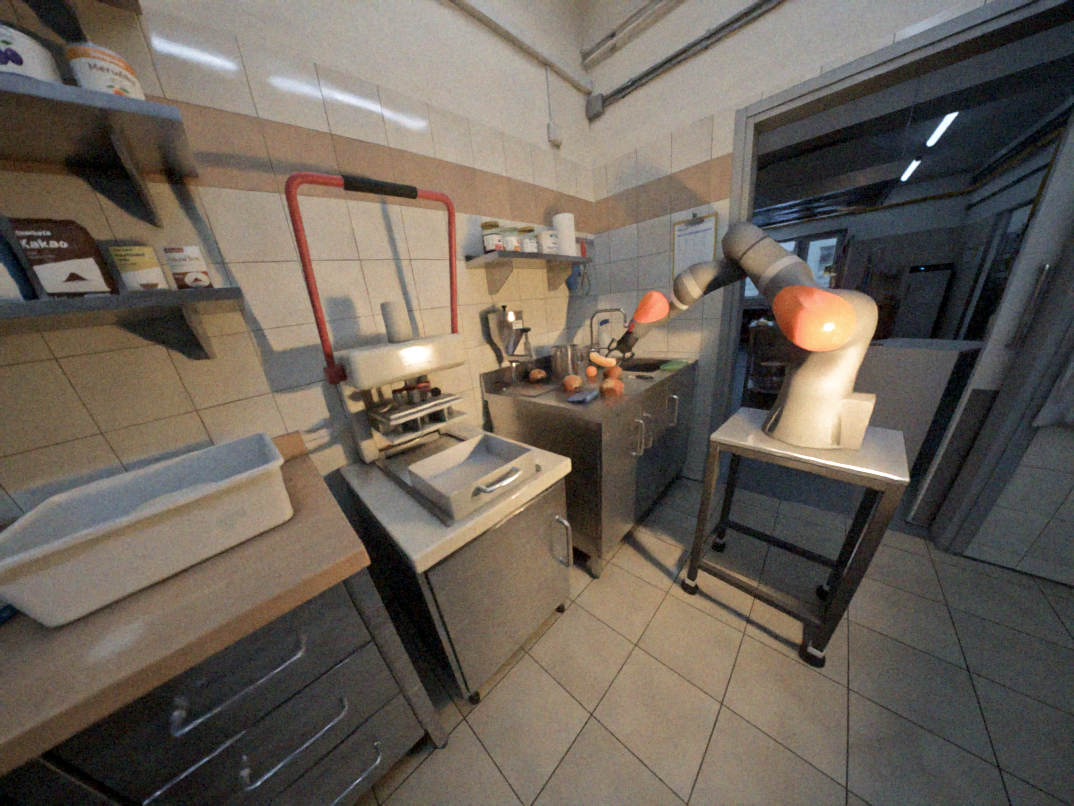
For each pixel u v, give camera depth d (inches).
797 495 67.02
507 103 51.21
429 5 38.89
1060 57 65.86
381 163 39.57
